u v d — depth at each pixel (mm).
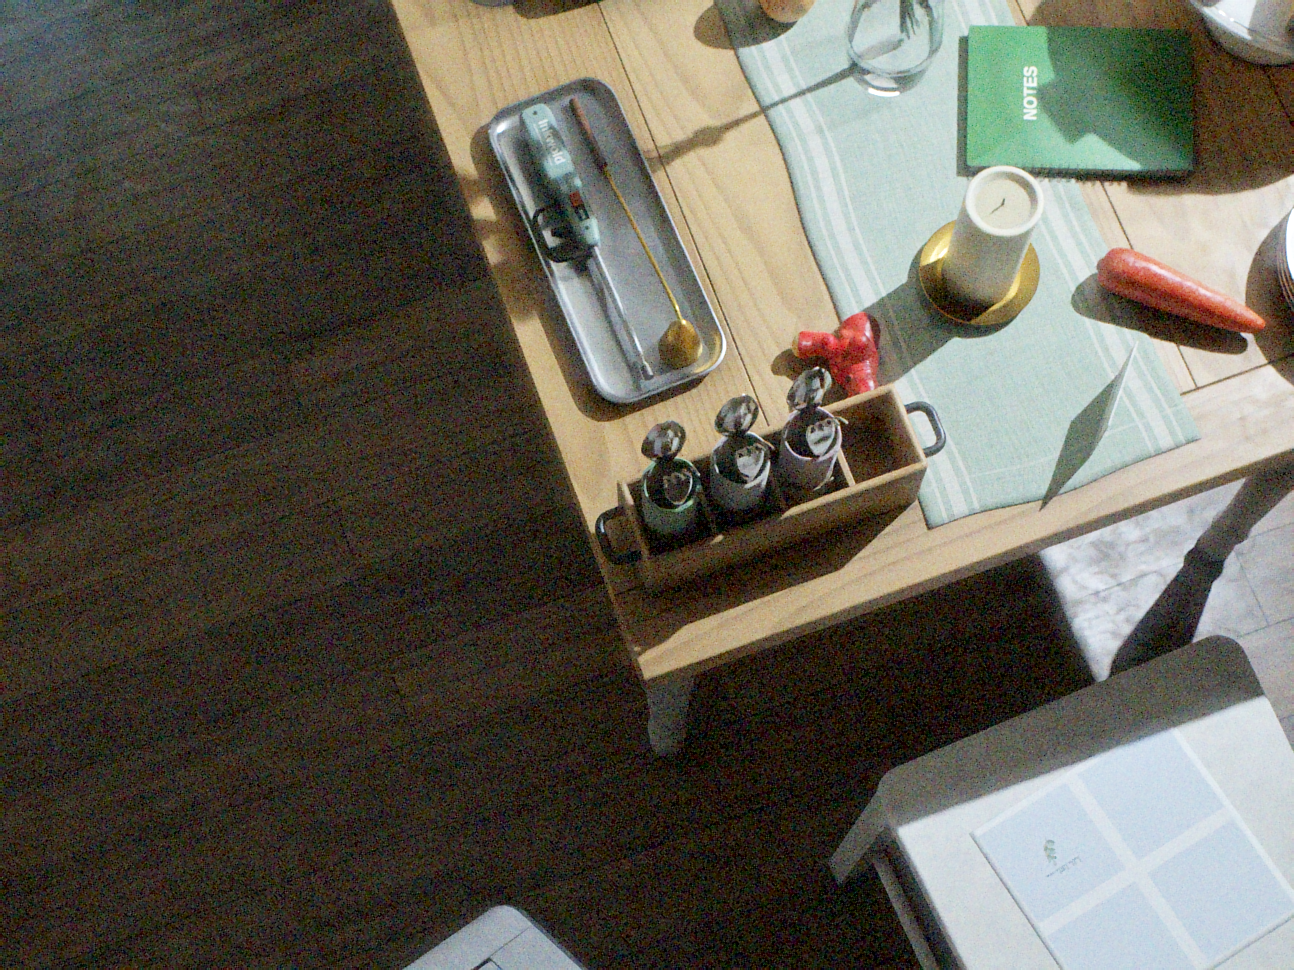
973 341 1516
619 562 1430
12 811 2254
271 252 2402
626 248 1547
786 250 1543
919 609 2250
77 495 2341
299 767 2247
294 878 2217
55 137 2456
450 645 2271
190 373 2370
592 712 2243
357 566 2300
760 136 1568
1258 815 1715
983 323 1507
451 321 2367
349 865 2217
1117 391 1447
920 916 2168
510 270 1553
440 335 2363
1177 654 1753
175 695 2276
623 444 1513
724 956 2170
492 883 2203
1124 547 2254
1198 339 1507
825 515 1440
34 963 2211
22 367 2384
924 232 1539
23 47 2489
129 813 2246
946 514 1484
